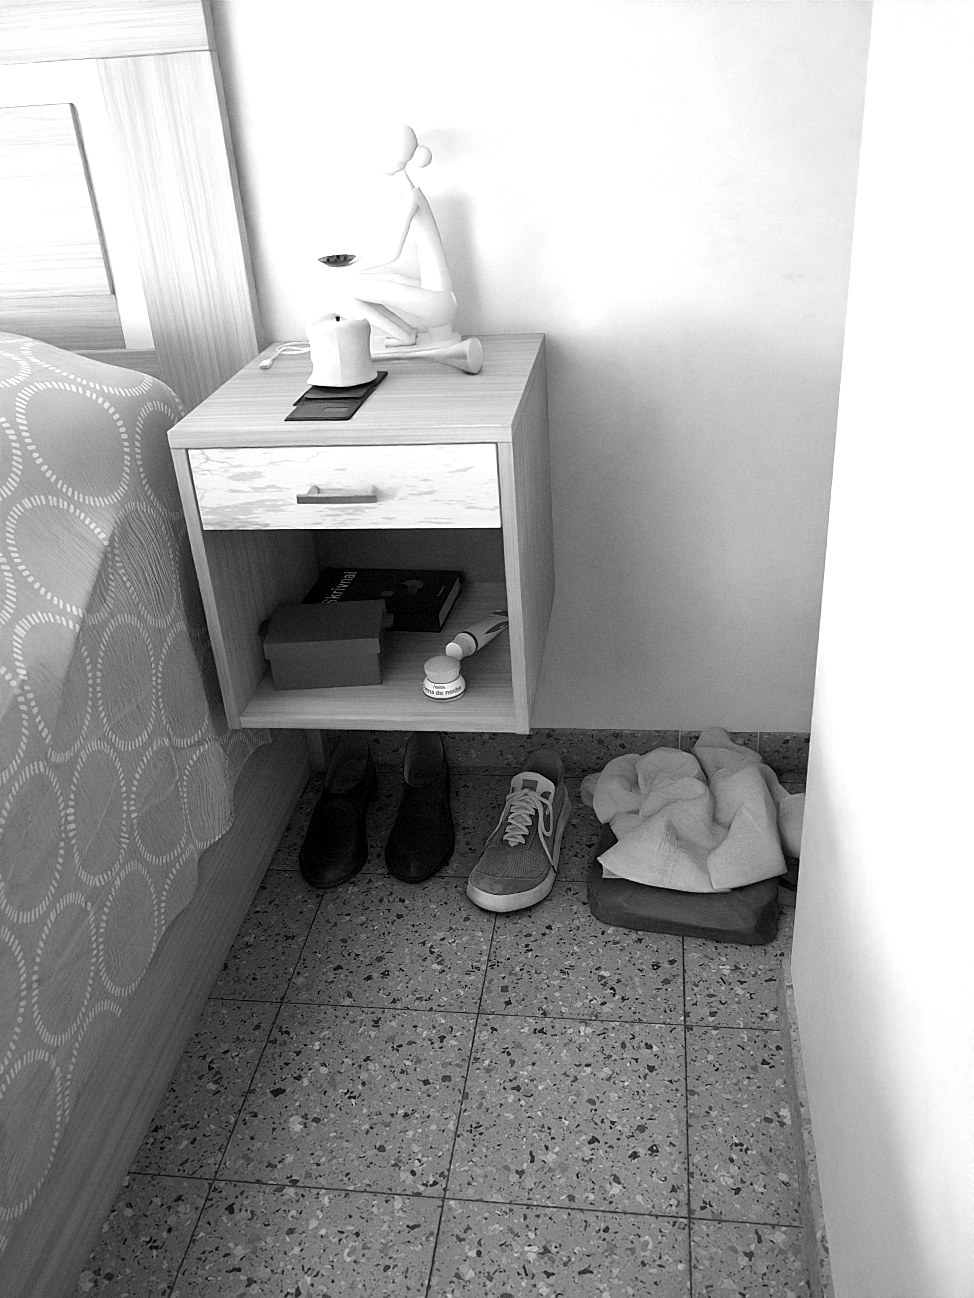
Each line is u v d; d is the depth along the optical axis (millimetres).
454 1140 1228
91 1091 1133
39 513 1114
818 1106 1090
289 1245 1133
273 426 1203
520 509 1238
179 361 1548
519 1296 1073
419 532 1652
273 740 1665
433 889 1590
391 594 1593
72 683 1079
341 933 1524
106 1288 1106
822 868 1076
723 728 1754
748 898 1477
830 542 1043
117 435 1224
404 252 1477
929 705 660
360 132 1413
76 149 1432
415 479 1201
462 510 1211
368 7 1344
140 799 1203
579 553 1652
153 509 1269
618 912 1490
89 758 1110
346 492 1219
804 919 1202
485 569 1667
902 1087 724
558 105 1368
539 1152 1208
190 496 1245
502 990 1415
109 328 1552
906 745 720
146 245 1477
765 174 1375
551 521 1601
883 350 804
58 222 1480
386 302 1403
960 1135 586
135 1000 1228
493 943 1489
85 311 1544
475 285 1485
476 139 1399
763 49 1311
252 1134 1252
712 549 1621
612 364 1512
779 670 1702
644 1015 1365
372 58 1370
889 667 774
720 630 1682
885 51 805
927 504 669
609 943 1475
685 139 1368
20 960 983
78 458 1173
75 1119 1102
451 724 1350
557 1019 1368
